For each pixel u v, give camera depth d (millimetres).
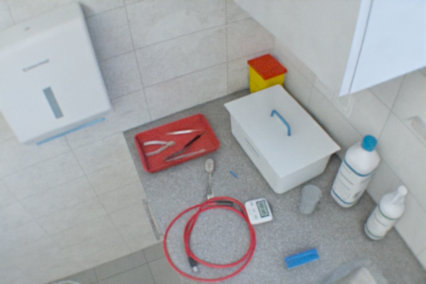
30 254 1434
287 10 516
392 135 790
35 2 727
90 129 1102
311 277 812
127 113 1126
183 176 1037
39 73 741
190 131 1146
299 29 507
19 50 674
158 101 1149
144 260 1782
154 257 1793
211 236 905
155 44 986
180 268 848
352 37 402
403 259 814
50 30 690
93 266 1750
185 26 985
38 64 723
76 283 1682
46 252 1477
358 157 801
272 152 930
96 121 989
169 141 1128
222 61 1144
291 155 921
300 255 807
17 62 691
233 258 861
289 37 543
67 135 1074
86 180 1262
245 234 904
